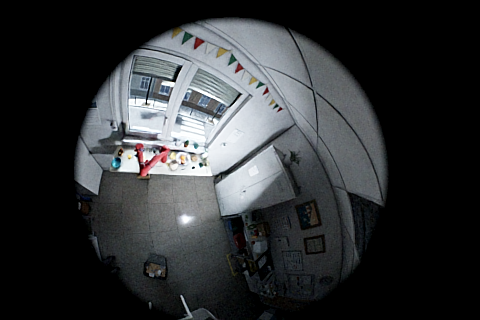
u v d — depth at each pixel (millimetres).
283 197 1212
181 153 1386
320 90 188
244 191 1785
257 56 322
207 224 2041
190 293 852
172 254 1222
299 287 790
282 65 251
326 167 923
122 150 742
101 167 747
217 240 1976
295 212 1421
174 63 370
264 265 1437
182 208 1852
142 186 1435
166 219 1517
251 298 1308
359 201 231
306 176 1327
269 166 1414
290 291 884
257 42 162
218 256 1757
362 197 185
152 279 648
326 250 777
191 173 1437
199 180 2459
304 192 1337
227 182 2210
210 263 1553
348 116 130
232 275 1617
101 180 742
